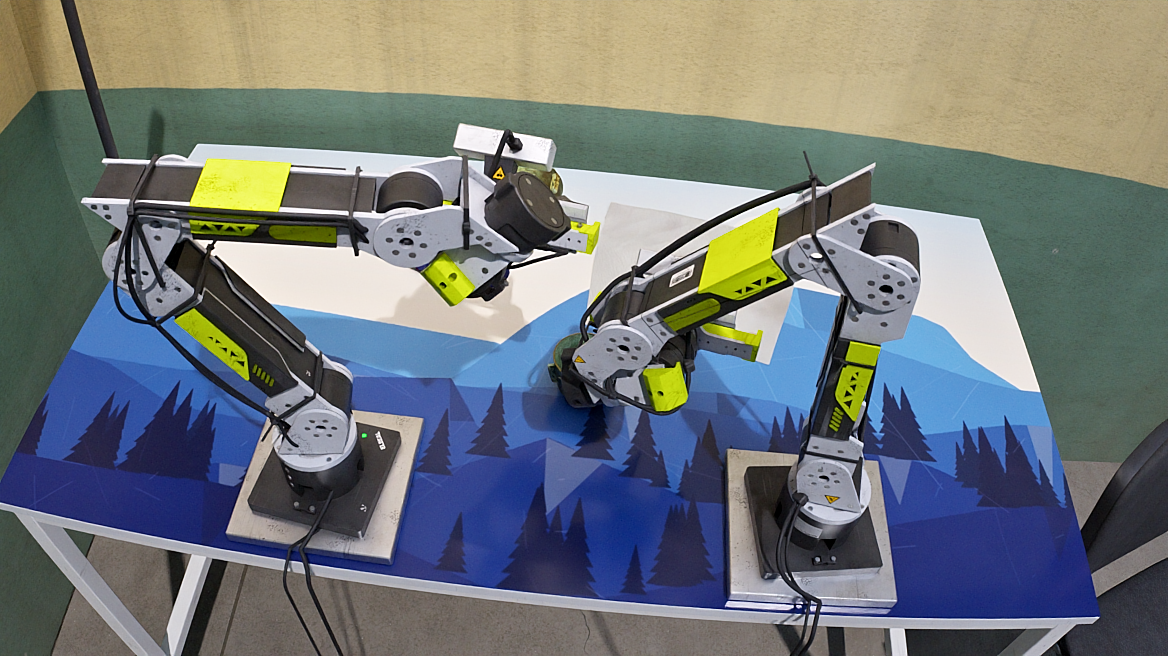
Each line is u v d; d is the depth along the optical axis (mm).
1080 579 936
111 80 1401
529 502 989
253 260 1240
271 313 809
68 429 1008
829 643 1718
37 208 1475
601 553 949
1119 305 1648
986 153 1412
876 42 1280
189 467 987
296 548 917
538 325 1181
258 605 1703
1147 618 1257
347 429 862
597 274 1255
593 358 811
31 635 1491
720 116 1411
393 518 943
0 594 1389
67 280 1617
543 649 1688
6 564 1415
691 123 1426
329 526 918
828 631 1737
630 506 993
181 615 1451
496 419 1068
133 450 996
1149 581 1315
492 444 1042
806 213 683
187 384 1073
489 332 1167
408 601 1741
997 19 1220
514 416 1073
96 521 922
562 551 948
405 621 1709
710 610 911
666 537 967
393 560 926
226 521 942
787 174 1487
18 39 1320
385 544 920
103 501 942
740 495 990
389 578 919
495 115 1438
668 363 828
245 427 1034
